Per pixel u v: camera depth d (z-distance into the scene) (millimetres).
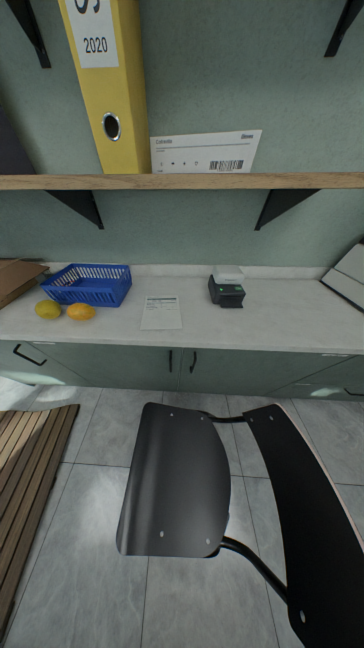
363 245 548
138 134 284
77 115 398
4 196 549
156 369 682
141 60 310
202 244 648
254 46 316
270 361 547
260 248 649
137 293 646
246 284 701
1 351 609
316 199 508
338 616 224
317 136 404
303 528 302
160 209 555
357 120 381
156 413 647
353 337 455
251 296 625
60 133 424
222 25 301
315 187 288
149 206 549
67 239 662
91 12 180
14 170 422
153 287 684
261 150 429
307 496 309
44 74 354
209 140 294
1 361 709
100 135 255
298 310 554
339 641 214
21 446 857
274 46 315
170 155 323
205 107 378
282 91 355
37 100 383
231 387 857
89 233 637
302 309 558
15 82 364
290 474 349
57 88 367
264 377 690
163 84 356
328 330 477
